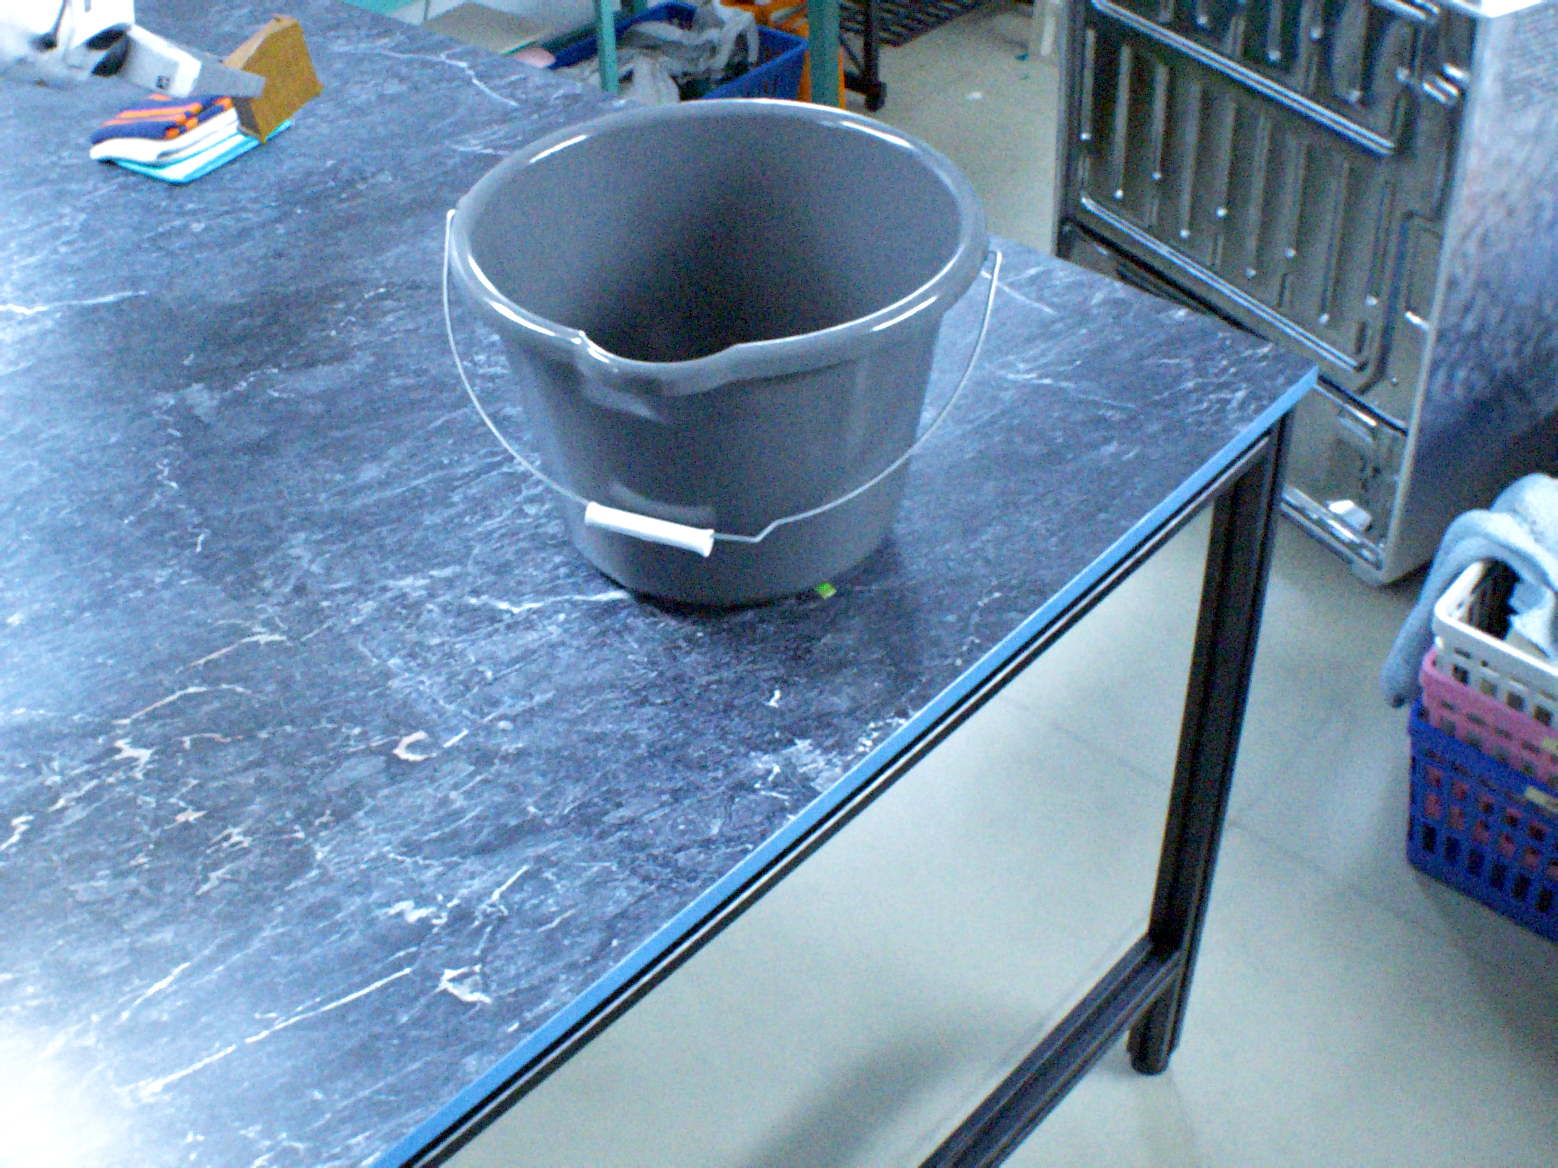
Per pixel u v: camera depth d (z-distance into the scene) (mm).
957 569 1353
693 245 1440
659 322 1463
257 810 1216
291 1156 1012
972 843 2355
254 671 1319
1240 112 2529
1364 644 2576
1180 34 2588
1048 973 2190
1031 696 2547
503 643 1325
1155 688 2541
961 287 1192
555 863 1166
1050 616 1332
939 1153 1758
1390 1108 1998
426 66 2069
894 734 1233
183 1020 1088
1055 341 1568
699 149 1404
